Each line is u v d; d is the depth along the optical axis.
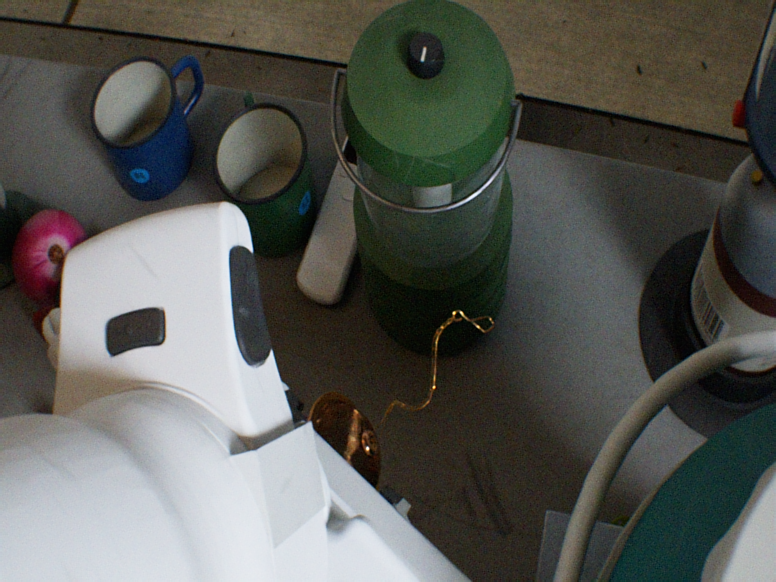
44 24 2.002
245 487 0.232
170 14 1.962
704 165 1.677
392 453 0.735
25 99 0.927
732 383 0.691
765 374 0.691
